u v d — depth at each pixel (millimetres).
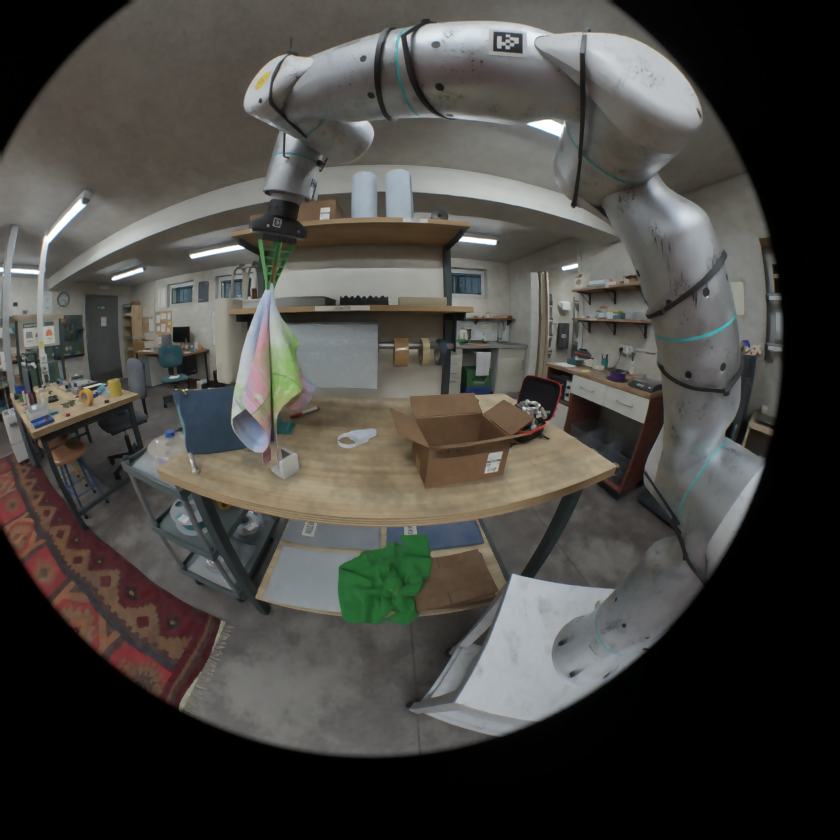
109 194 824
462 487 419
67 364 2062
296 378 413
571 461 417
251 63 420
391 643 426
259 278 904
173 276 3767
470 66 88
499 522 1061
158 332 3883
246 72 458
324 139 265
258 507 363
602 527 696
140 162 719
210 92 495
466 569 609
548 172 1032
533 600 204
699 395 66
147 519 794
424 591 538
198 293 3775
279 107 182
